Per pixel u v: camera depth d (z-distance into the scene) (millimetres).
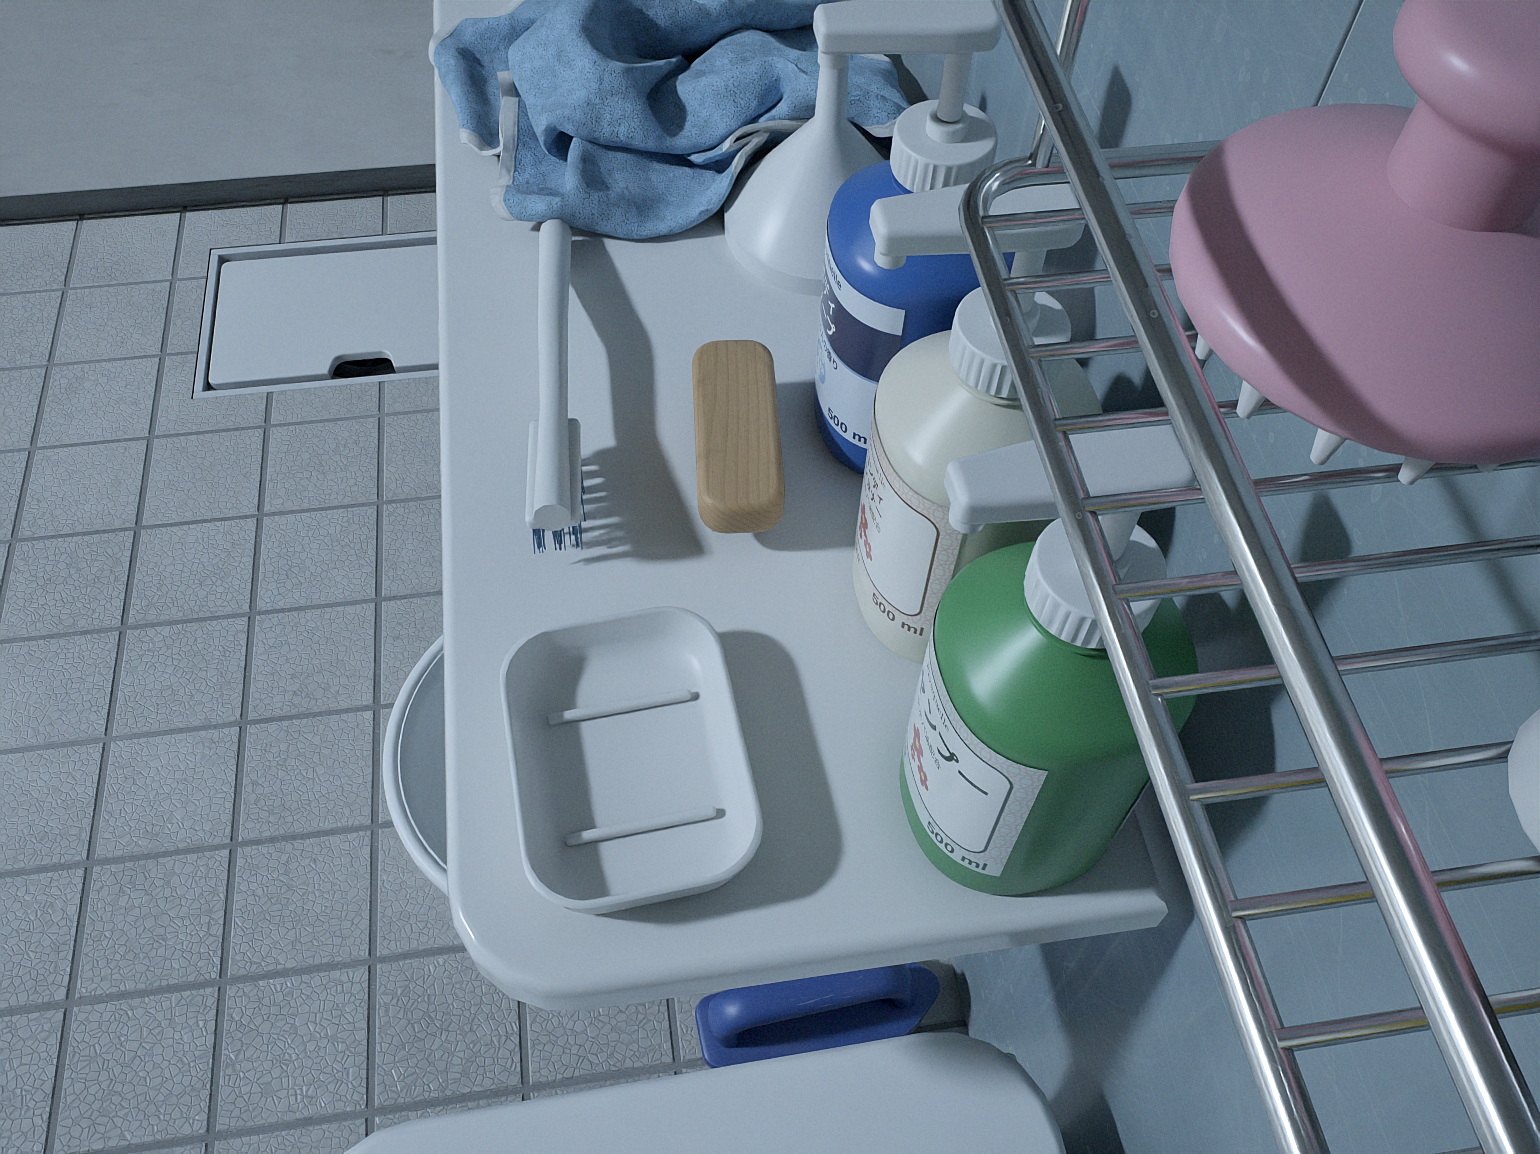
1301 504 374
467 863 472
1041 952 687
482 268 645
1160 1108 539
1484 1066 118
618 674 514
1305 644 142
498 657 521
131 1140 832
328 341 1227
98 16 1125
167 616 1052
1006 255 487
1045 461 215
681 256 653
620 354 615
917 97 743
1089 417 217
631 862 470
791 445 587
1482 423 187
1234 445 158
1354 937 371
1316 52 341
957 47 427
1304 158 207
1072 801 402
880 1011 855
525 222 665
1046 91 197
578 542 538
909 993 835
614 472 575
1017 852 435
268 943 906
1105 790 400
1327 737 136
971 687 386
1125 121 464
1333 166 203
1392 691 339
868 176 503
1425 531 317
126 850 941
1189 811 178
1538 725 175
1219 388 416
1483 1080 117
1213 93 398
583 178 645
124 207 1314
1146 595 198
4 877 928
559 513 515
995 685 382
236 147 1251
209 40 1159
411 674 915
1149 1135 556
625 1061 868
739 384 561
